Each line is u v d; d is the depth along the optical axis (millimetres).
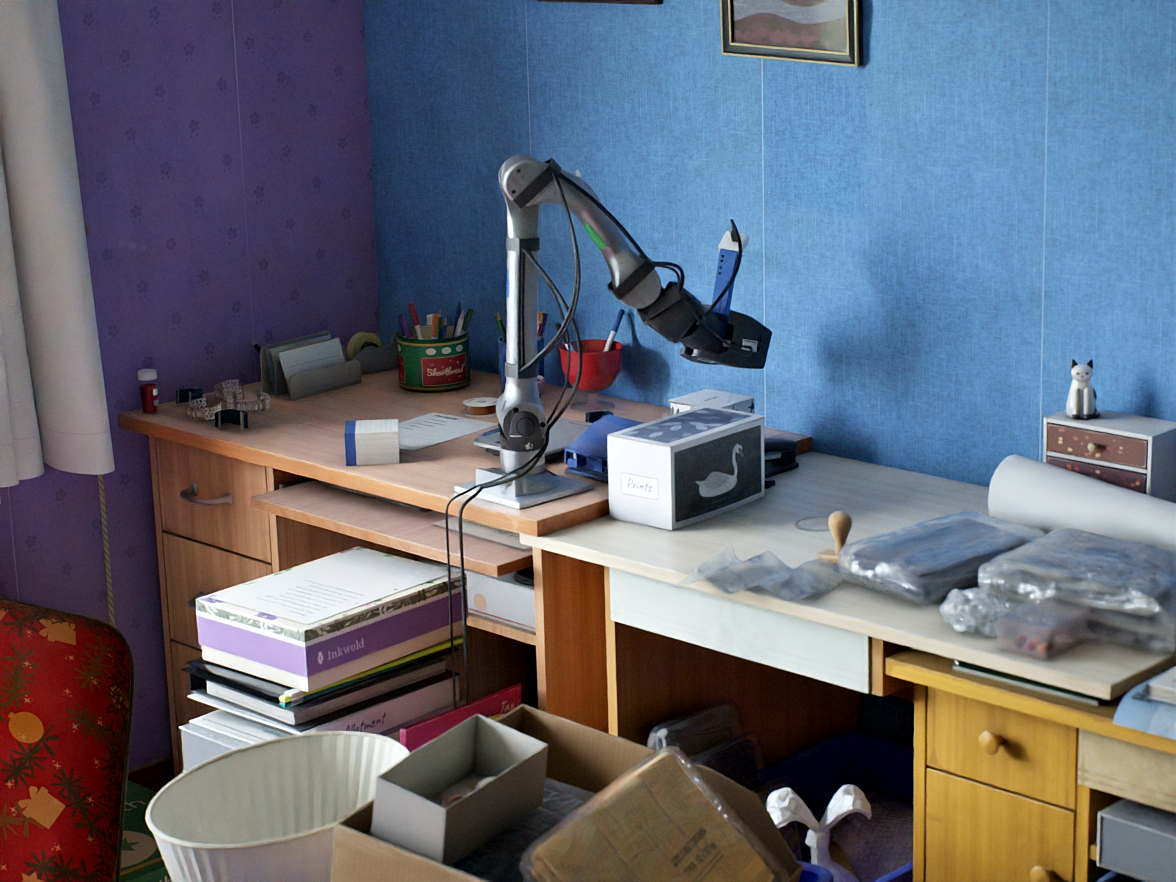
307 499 3811
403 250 4433
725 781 3025
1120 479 3288
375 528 3640
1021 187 3438
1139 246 3319
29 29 3720
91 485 4110
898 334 3650
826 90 3655
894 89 3563
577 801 2961
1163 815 2814
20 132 3763
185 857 2916
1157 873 2785
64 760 3703
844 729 3801
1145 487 3262
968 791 3017
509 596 3969
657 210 3955
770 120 3745
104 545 4106
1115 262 3352
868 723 3850
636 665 3415
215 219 4211
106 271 4064
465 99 4232
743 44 3733
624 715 3413
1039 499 3237
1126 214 3324
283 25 4252
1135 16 3252
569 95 4047
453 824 2749
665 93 3891
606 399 4076
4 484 3867
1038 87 3384
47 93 3755
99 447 3915
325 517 3707
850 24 3573
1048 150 3393
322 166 4365
